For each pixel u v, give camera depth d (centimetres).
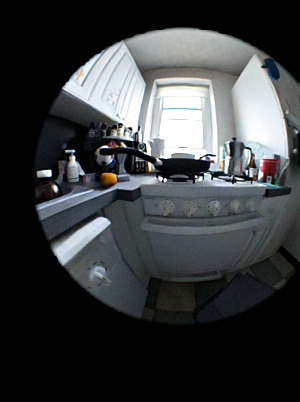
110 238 14.6
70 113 17.6
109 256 12.2
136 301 11.9
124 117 49.6
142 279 27.8
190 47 34.0
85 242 7.1
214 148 93.9
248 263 39.0
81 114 23.7
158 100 93.0
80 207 9.5
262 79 23.7
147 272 36.3
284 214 31.0
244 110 57.9
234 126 80.9
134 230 30.3
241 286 16.0
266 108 33.0
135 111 66.0
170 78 72.3
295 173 27.0
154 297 24.8
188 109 96.0
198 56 46.7
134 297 12.7
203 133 100.5
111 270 10.6
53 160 17.3
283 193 24.4
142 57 42.4
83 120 29.7
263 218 23.1
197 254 30.7
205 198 27.6
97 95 21.9
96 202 14.0
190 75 70.3
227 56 37.7
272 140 36.0
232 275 40.4
